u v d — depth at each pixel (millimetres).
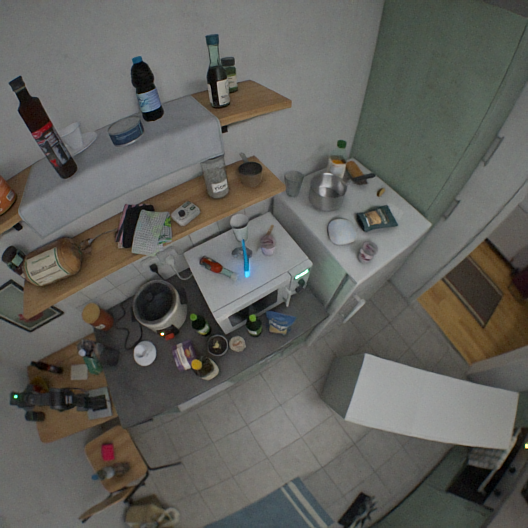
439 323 1898
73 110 473
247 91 624
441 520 648
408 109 847
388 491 1141
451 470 982
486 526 404
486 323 1832
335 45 727
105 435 1072
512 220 1927
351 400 989
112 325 1064
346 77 875
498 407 826
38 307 574
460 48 518
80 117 498
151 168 508
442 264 1545
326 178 1069
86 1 301
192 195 827
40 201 392
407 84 785
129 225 712
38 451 746
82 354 763
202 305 1144
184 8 434
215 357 1001
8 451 570
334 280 977
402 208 1041
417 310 1990
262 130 889
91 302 1013
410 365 1711
